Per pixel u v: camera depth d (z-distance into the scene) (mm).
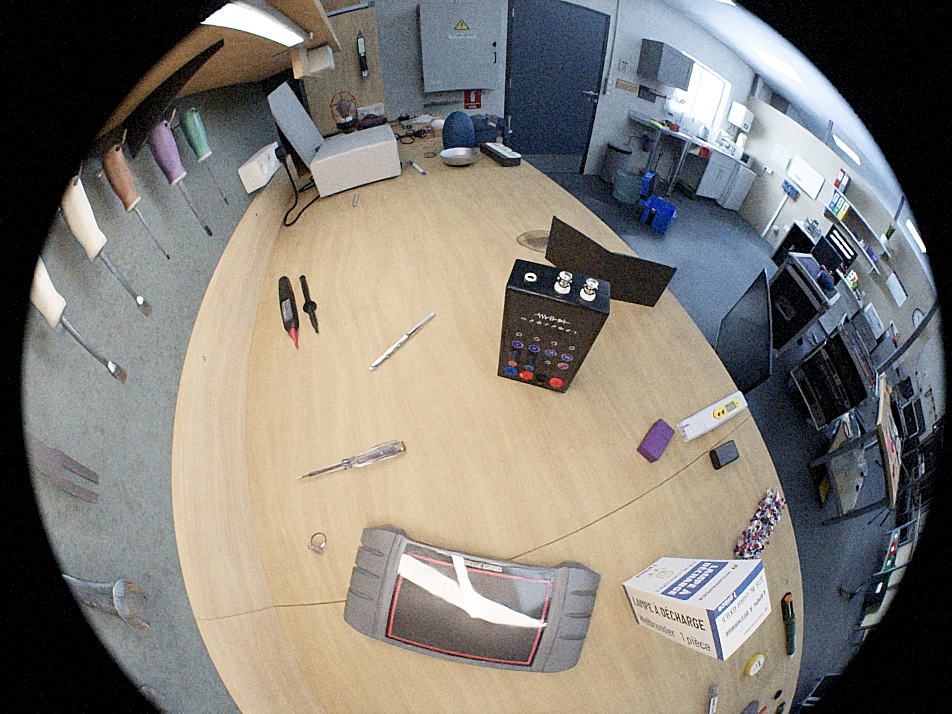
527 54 1229
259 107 344
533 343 271
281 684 124
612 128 2052
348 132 706
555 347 266
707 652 98
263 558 235
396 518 272
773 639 140
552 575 216
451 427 319
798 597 164
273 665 138
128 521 79
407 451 305
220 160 257
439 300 404
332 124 987
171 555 115
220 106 180
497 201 546
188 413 199
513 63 1311
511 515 276
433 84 1306
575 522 271
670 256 1907
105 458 74
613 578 240
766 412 1276
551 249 425
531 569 220
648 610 185
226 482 233
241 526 228
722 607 102
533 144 2155
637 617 208
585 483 290
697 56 879
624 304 409
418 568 219
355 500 278
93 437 63
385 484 288
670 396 337
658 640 196
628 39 952
